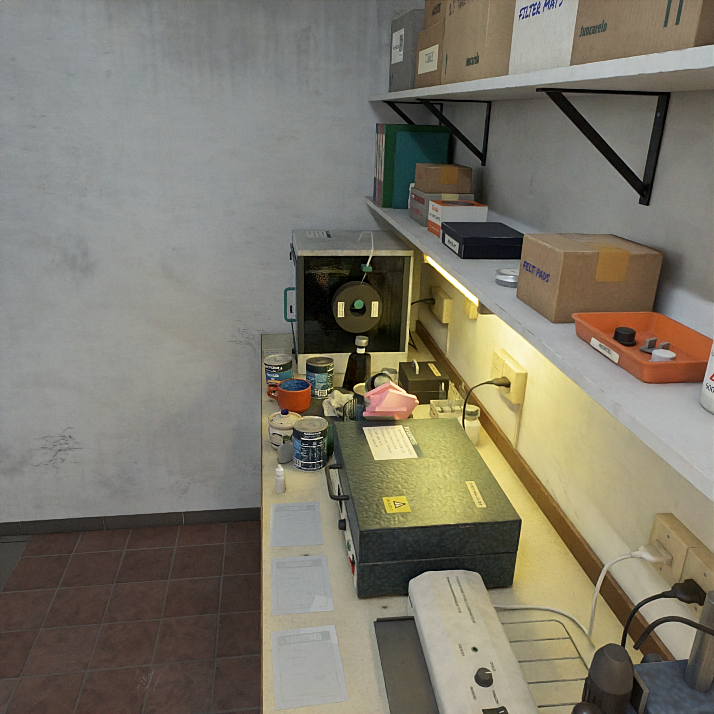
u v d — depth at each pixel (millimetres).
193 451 2706
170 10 2115
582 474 1284
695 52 557
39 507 2696
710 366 670
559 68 809
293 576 1220
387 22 2221
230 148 2295
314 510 1424
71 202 2284
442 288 2263
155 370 2553
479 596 1059
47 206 2277
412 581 1105
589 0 765
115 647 2178
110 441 2635
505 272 1168
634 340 869
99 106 2187
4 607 2337
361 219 2454
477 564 1171
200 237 2392
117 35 2119
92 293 2409
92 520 2748
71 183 2261
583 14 779
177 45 2155
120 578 2496
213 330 2528
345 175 2386
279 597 1166
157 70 2173
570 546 1313
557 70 814
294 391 1836
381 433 1444
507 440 1657
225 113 2251
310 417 1615
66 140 2210
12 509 2682
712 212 896
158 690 2023
